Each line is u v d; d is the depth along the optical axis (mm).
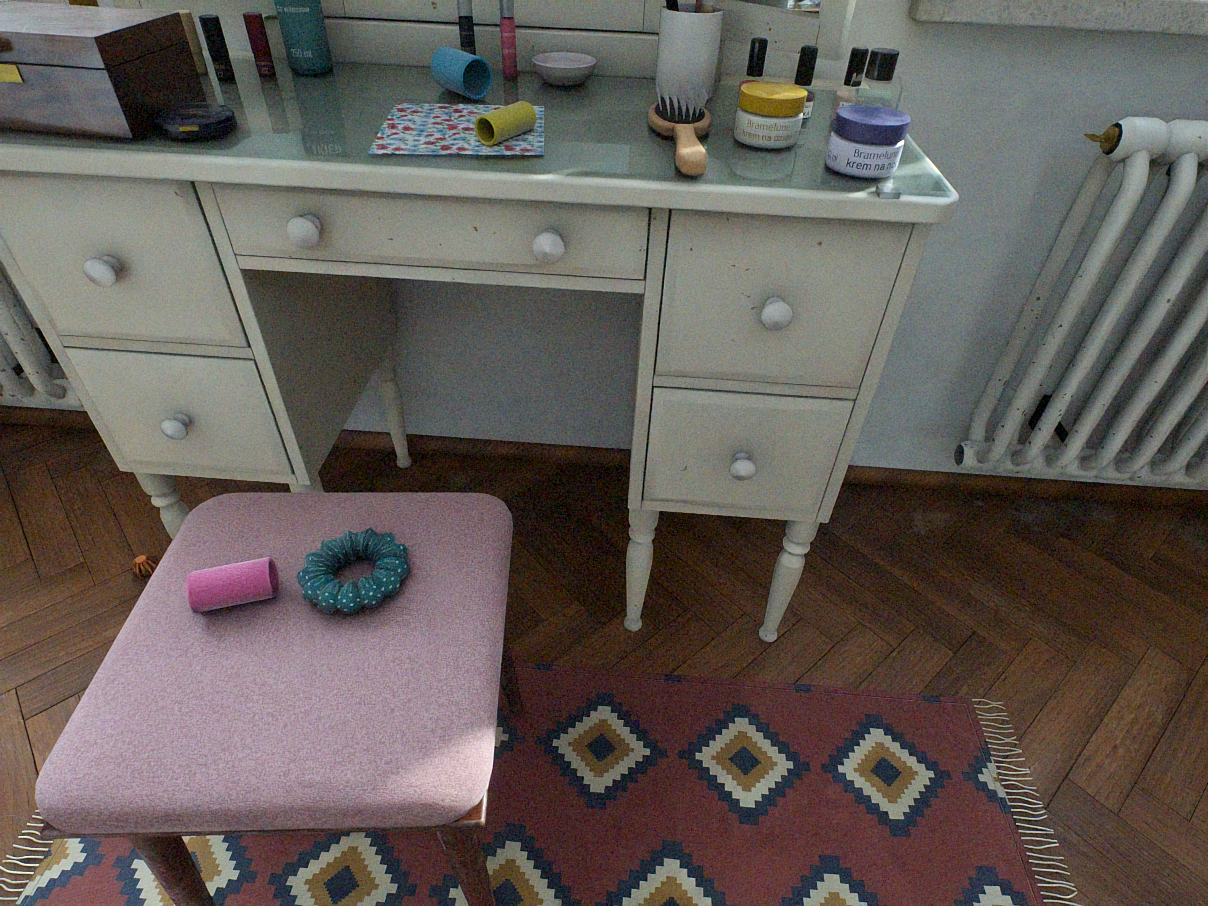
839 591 1230
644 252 704
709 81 821
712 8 777
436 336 1302
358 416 1442
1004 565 1288
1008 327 1207
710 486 900
